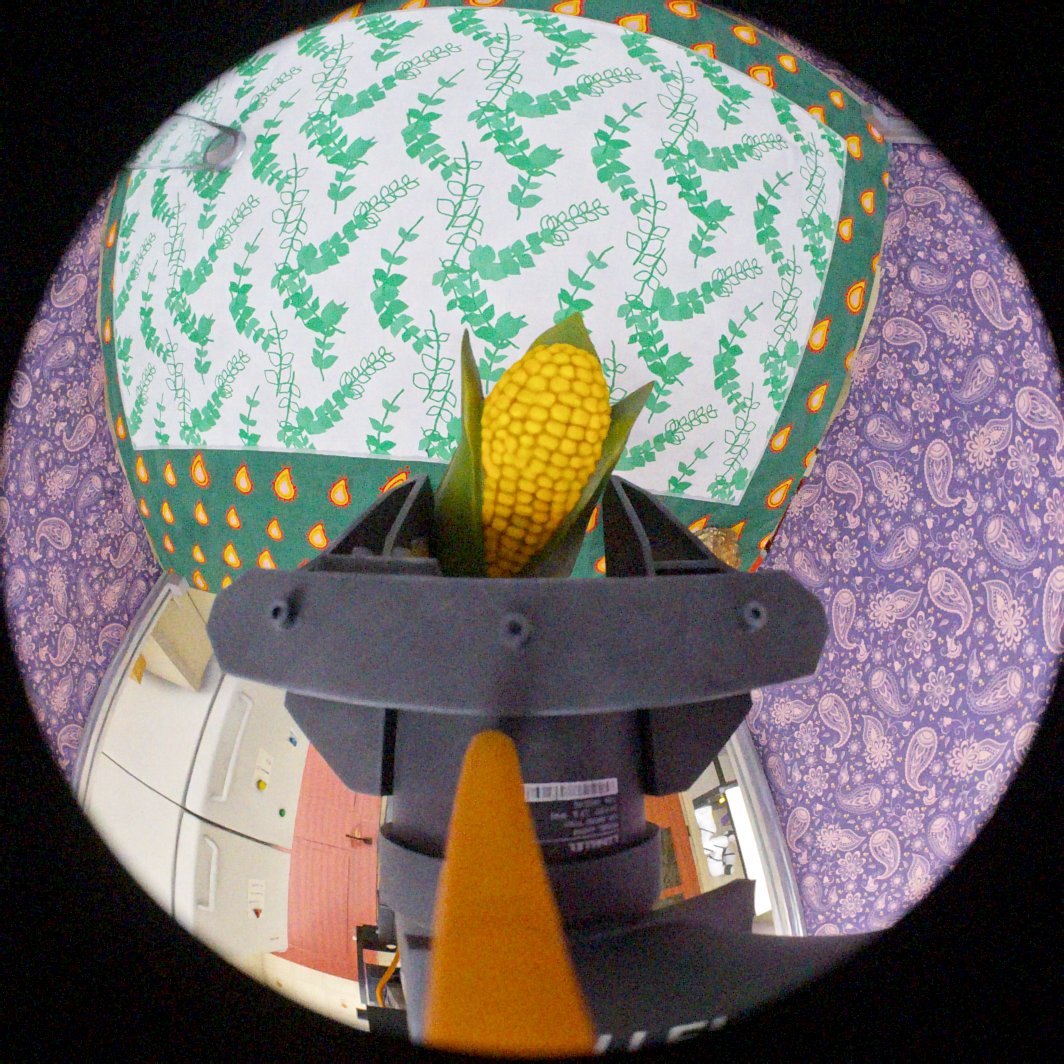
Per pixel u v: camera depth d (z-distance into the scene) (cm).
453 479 11.1
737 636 5.2
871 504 31.5
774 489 43.4
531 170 22.2
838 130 14.5
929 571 22.7
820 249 25.2
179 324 23.9
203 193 15.9
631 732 6.7
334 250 24.2
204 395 29.4
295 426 33.5
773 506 45.0
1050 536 7.7
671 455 39.4
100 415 24.9
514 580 5.7
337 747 6.4
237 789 53.6
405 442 36.2
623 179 22.8
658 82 15.7
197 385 28.5
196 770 43.9
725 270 27.8
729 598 5.6
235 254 21.7
